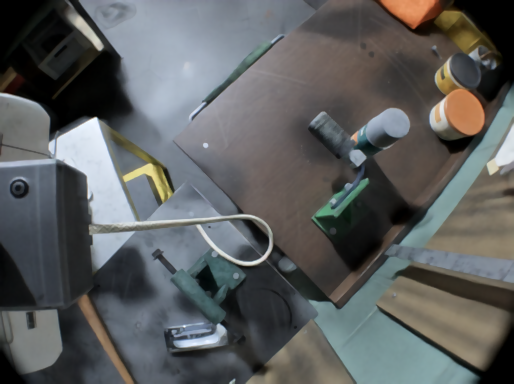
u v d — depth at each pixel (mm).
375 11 650
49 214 63
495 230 313
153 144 1494
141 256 604
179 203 614
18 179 61
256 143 617
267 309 595
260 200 606
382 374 314
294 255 595
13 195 61
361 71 634
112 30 1559
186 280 465
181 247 606
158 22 1563
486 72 577
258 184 609
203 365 583
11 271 59
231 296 597
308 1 1579
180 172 1481
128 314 592
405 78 633
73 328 588
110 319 591
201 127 620
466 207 412
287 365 488
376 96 628
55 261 63
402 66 636
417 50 641
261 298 597
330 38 641
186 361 584
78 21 1397
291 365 477
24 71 1371
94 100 1517
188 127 620
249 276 601
